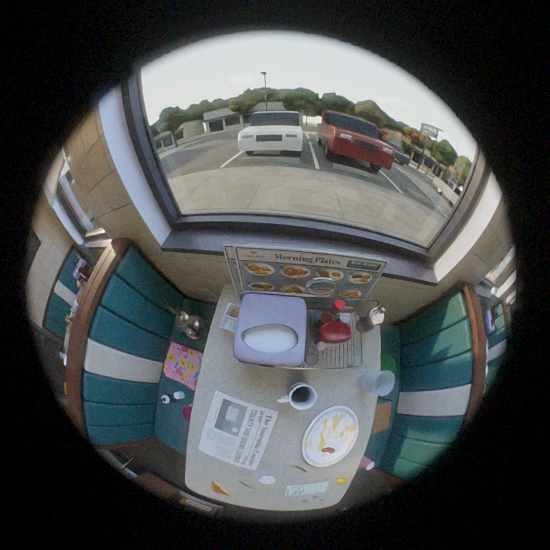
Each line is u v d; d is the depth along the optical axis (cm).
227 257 40.9
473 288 25.8
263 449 30.2
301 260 38.3
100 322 33.4
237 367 48.7
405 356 62.1
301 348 33.7
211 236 54.3
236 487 16.6
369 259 34.6
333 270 39.4
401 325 75.0
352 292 45.2
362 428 31.2
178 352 73.1
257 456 28.2
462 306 29.1
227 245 37.8
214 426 35.0
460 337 25.9
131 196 32.6
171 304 81.5
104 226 45.9
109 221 42.8
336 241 51.0
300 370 47.5
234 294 64.3
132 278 52.4
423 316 56.6
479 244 15.9
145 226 45.1
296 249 36.0
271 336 37.3
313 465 23.4
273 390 44.0
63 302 53.3
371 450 34.7
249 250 37.9
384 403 52.7
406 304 61.7
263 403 41.4
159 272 78.5
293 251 36.5
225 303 62.2
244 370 48.1
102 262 39.8
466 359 17.4
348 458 23.5
